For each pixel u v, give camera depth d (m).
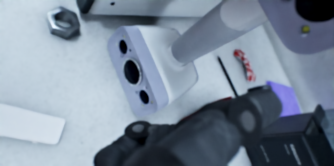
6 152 0.155
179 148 0.050
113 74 0.239
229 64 0.428
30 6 0.205
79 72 0.214
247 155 0.356
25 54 0.187
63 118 0.180
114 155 0.076
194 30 0.181
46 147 0.172
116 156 0.076
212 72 0.376
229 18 0.147
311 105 0.609
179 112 0.286
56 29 0.200
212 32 0.164
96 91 0.218
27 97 0.176
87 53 0.227
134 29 0.214
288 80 0.635
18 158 0.158
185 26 0.371
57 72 0.199
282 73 0.622
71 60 0.212
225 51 0.436
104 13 0.239
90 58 0.227
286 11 0.088
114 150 0.078
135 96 0.226
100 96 0.219
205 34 0.170
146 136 0.085
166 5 0.281
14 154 0.158
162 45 0.230
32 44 0.194
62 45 0.212
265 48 0.602
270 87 0.079
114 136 0.214
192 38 0.184
